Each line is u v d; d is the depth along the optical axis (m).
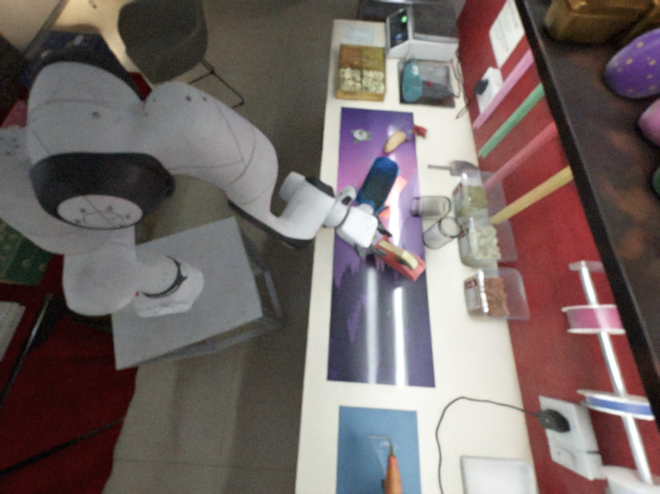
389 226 0.869
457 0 1.277
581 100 0.379
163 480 1.298
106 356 1.294
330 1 2.778
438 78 1.133
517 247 0.751
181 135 0.279
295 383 1.472
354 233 0.698
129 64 2.334
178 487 1.290
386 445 0.651
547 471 0.609
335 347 0.728
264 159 0.370
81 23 2.510
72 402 1.043
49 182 0.225
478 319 0.772
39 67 0.266
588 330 0.434
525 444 0.663
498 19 0.912
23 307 0.880
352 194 0.649
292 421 1.406
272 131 2.117
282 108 2.210
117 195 0.250
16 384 0.844
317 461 0.636
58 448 1.173
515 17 0.826
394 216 0.883
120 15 1.672
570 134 0.359
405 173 0.948
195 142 0.290
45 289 0.926
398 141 0.951
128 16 1.696
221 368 1.486
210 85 2.276
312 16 2.675
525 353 0.696
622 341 0.479
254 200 0.413
